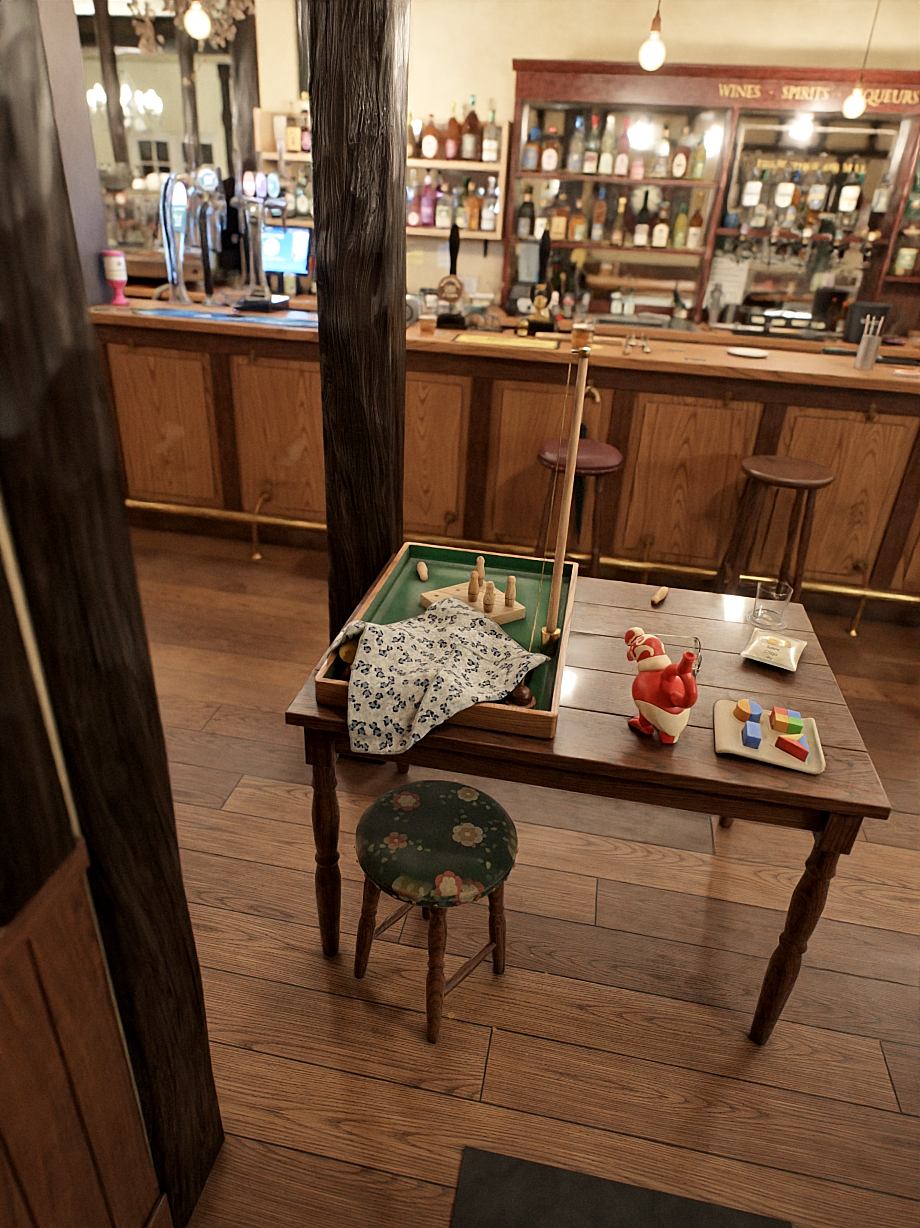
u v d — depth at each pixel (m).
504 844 1.590
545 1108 1.576
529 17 4.425
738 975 1.875
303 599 3.486
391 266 1.848
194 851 2.136
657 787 1.471
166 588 3.513
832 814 1.403
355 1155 1.482
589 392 3.318
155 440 3.864
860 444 3.257
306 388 3.598
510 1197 1.428
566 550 3.721
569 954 1.904
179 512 3.804
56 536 0.791
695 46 4.343
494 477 3.635
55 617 0.805
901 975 1.899
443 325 3.620
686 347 3.509
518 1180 1.454
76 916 0.945
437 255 5.082
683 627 1.890
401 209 1.873
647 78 4.275
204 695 2.792
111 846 0.962
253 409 3.694
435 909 1.547
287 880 2.063
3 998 0.833
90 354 0.808
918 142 4.183
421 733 1.442
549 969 1.863
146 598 3.419
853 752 1.480
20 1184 0.909
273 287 5.372
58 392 0.768
